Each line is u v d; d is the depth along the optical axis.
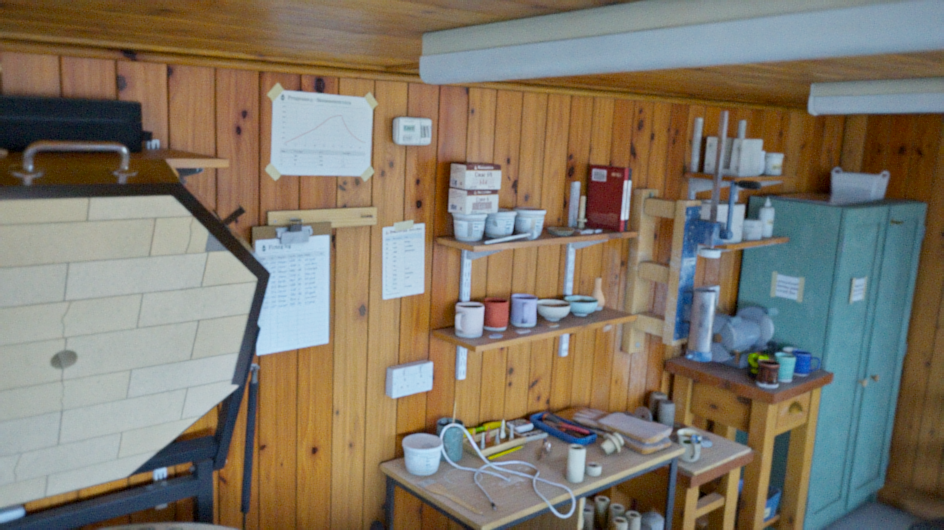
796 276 3.439
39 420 1.589
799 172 3.857
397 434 2.511
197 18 1.394
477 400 2.713
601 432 2.763
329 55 1.949
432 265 2.487
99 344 1.563
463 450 2.591
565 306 2.742
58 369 1.542
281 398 2.218
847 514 3.931
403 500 2.575
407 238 2.403
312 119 2.131
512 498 2.286
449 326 2.574
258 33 1.576
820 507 3.605
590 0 1.161
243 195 2.044
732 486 3.050
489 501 2.262
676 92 3.044
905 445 3.982
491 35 1.389
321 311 2.219
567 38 1.262
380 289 2.372
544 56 1.294
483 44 1.406
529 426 2.772
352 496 2.438
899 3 0.894
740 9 1.041
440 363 2.576
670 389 3.459
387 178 2.320
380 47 1.773
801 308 3.435
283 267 2.122
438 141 2.417
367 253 2.320
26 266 1.377
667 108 3.109
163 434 1.814
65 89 1.737
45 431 1.614
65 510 1.825
